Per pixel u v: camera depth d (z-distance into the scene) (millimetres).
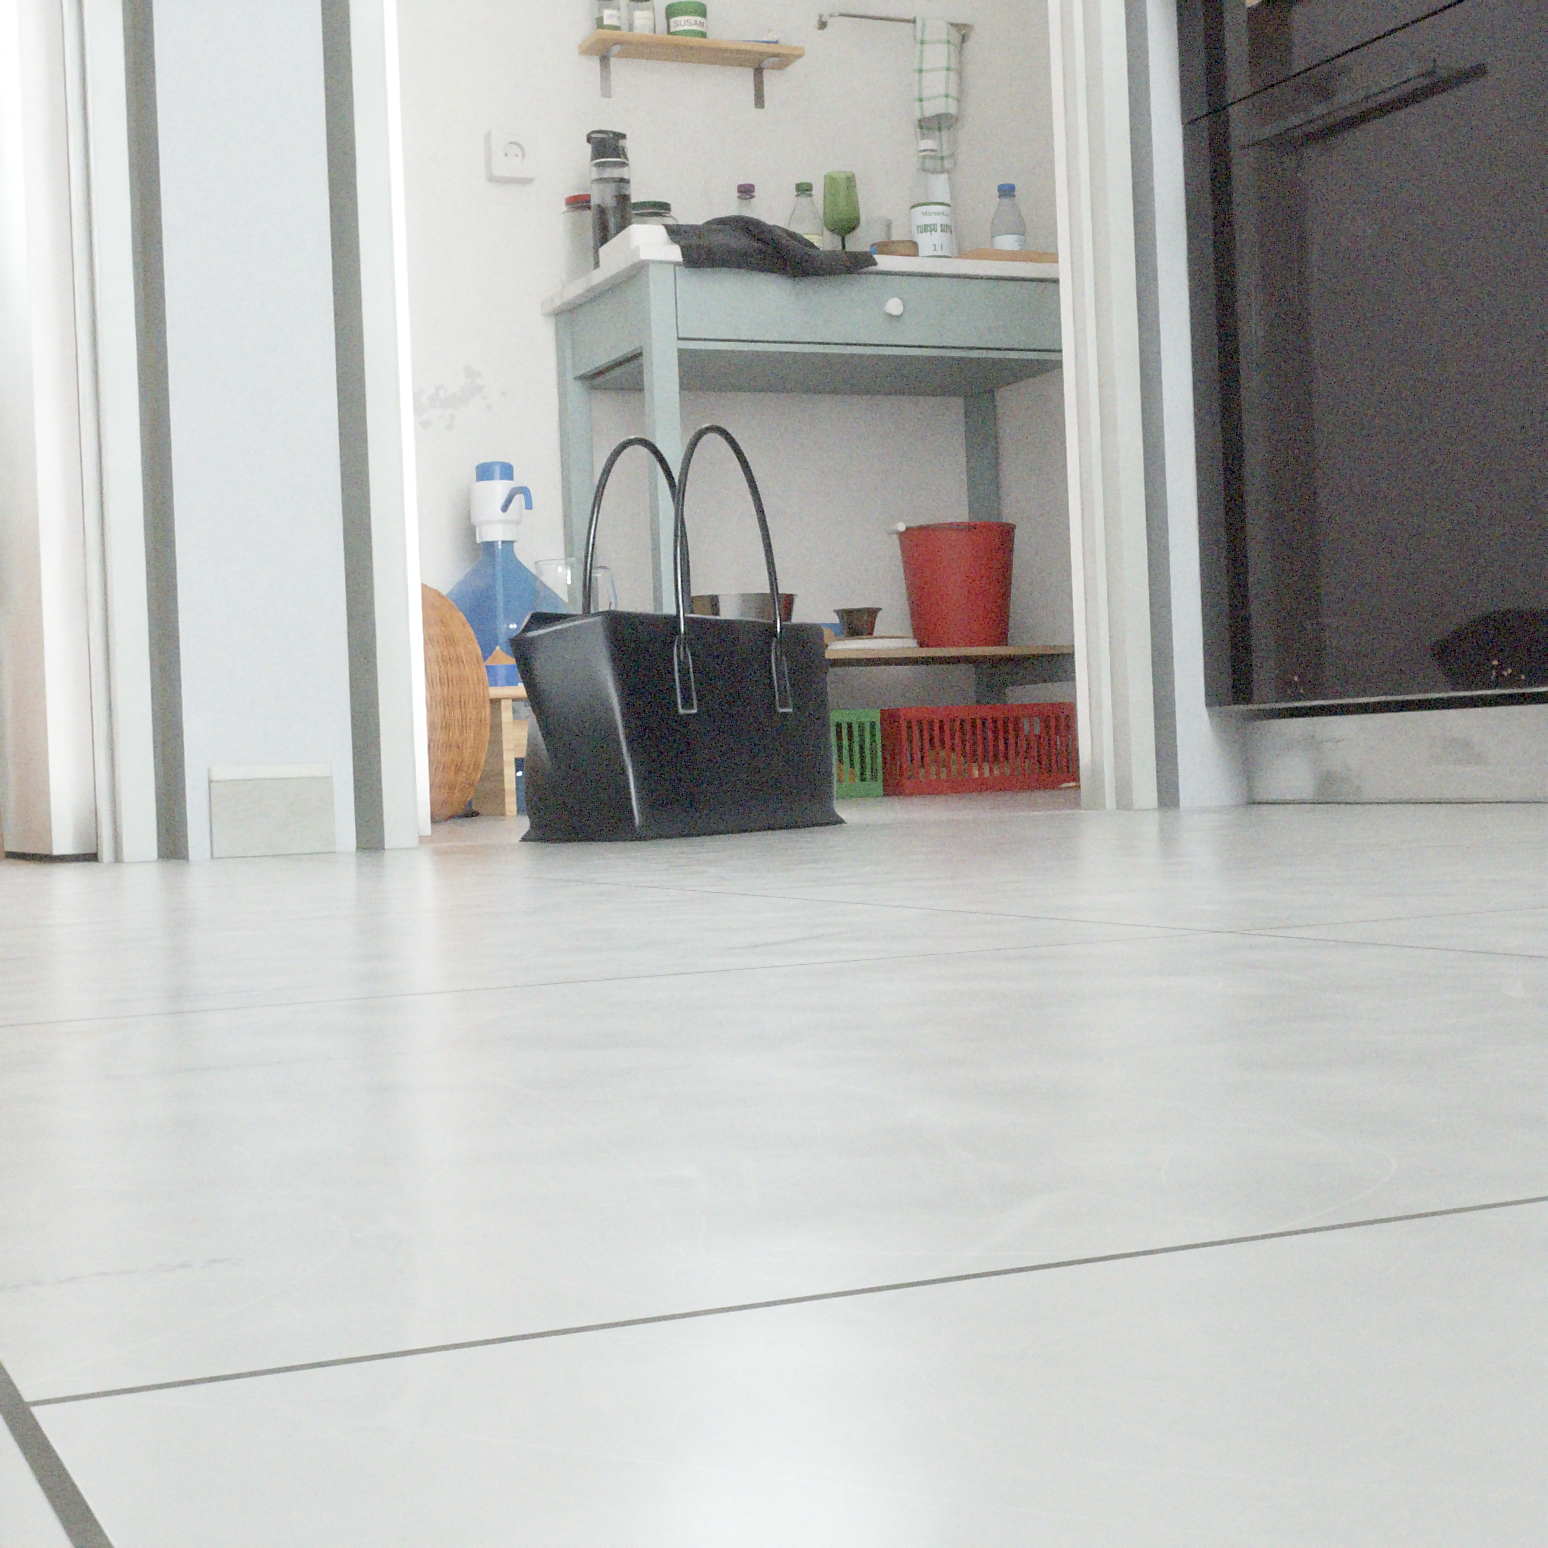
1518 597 2203
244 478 2256
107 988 812
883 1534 206
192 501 2237
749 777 2379
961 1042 558
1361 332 2391
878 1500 216
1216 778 2664
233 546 2251
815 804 2464
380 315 2308
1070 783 4298
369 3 2308
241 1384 267
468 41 4429
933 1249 324
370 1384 265
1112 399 2629
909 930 928
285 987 786
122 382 2214
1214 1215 340
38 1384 271
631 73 4551
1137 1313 283
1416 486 2325
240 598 2253
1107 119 2622
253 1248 345
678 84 4587
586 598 2365
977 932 902
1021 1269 310
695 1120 452
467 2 4429
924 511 4776
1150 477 2673
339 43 2339
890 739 4322
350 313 2340
